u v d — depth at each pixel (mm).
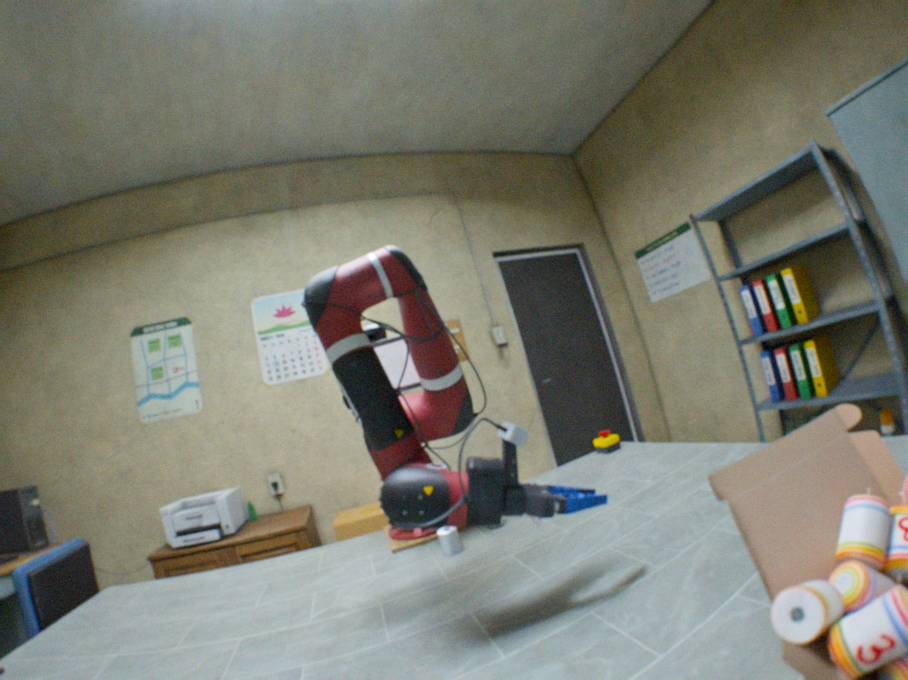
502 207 2845
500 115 2517
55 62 965
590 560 586
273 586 752
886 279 1213
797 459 329
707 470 784
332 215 2400
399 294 739
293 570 845
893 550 205
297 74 1696
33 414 1495
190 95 1541
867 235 1263
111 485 1594
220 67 1461
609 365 2883
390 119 2289
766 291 1677
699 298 2387
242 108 1781
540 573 595
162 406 1803
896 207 897
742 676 230
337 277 688
